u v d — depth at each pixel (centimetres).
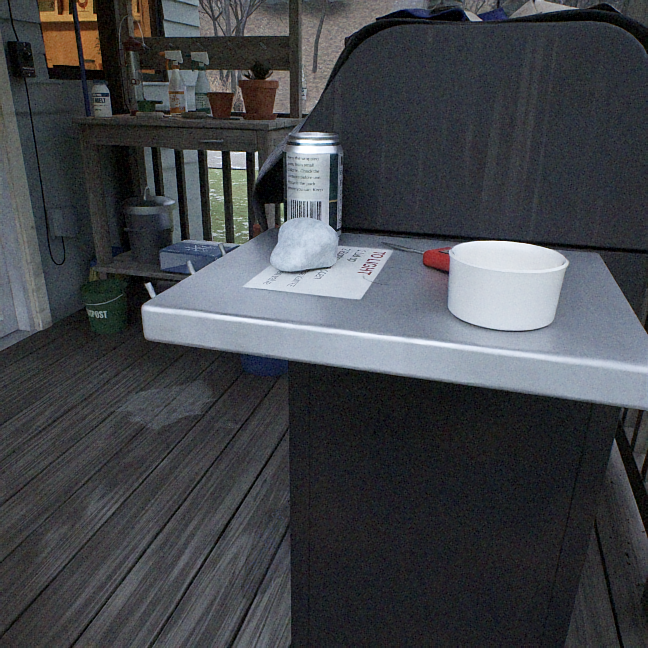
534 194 65.3
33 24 236.7
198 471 165.4
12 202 237.2
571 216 65.0
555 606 84.7
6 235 240.3
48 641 114.3
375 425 82.1
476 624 90.0
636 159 61.2
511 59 61.1
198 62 264.1
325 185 61.4
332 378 81.3
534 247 47.6
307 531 92.9
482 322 43.4
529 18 63.0
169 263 259.1
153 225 269.0
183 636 115.7
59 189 260.6
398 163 68.2
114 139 245.6
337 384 81.5
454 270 44.5
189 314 46.7
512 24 60.0
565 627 85.5
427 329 43.4
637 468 146.5
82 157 272.9
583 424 73.4
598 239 65.1
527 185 65.1
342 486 87.7
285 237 56.3
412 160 67.7
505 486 79.8
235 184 879.8
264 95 241.3
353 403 81.8
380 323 44.4
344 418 83.2
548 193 64.8
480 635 90.6
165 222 272.6
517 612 87.0
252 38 253.6
